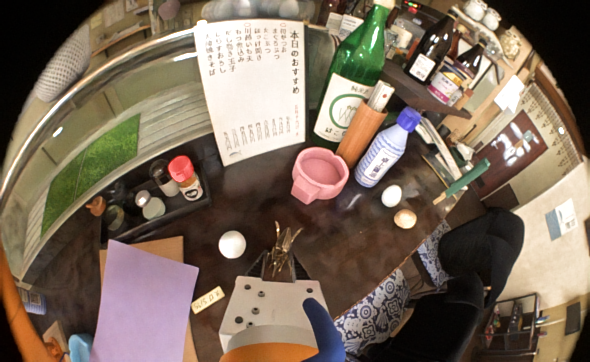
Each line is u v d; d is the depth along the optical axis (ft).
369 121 0.913
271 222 1.075
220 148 1.056
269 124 1.124
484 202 7.303
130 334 0.645
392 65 1.079
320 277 1.006
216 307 0.845
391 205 1.218
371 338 1.782
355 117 0.967
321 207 1.176
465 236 1.847
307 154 1.203
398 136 0.869
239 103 0.906
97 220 0.823
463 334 0.960
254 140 1.154
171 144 0.904
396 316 1.923
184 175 0.779
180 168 0.746
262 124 1.097
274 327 0.300
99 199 0.647
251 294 0.457
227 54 0.631
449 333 1.111
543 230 2.098
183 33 0.418
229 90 0.811
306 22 0.626
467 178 1.027
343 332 1.772
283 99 1.031
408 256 1.169
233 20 0.467
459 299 1.247
